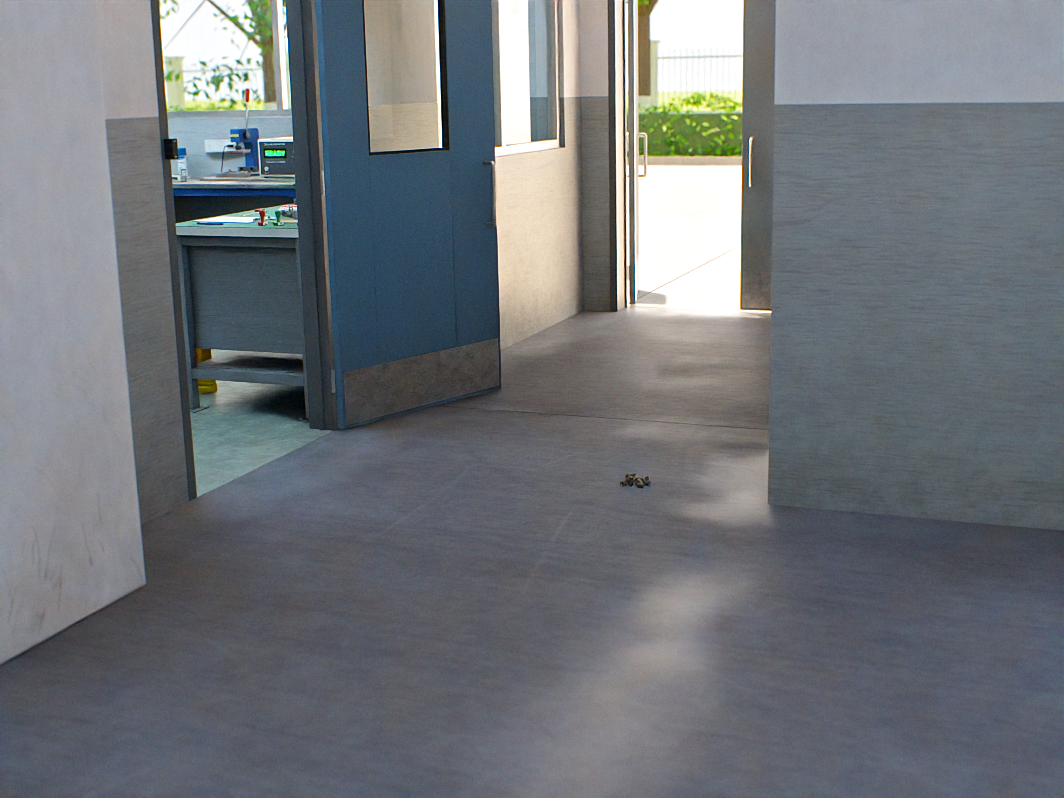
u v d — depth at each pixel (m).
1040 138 4.095
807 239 4.415
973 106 4.144
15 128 3.377
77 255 3.626
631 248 8.773
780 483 4.627
